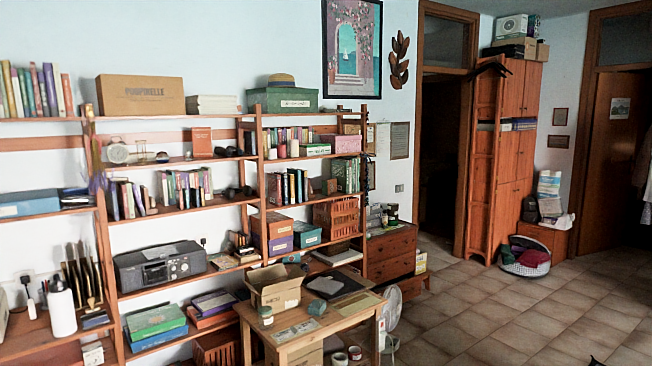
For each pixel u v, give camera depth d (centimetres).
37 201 168.1
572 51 407.5
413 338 289.4
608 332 293.2
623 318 312.3
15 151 184.5
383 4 314.9
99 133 205.7
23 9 179.7
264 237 239.1
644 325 301.9
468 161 421.0
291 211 288.9
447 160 955.3
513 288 367.5
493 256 417.6
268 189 252.4
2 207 161.2
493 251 416.0
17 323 178.9
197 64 231.6
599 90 406.3
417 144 364.4
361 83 309.7
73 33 192.6
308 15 273.4
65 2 188.9
